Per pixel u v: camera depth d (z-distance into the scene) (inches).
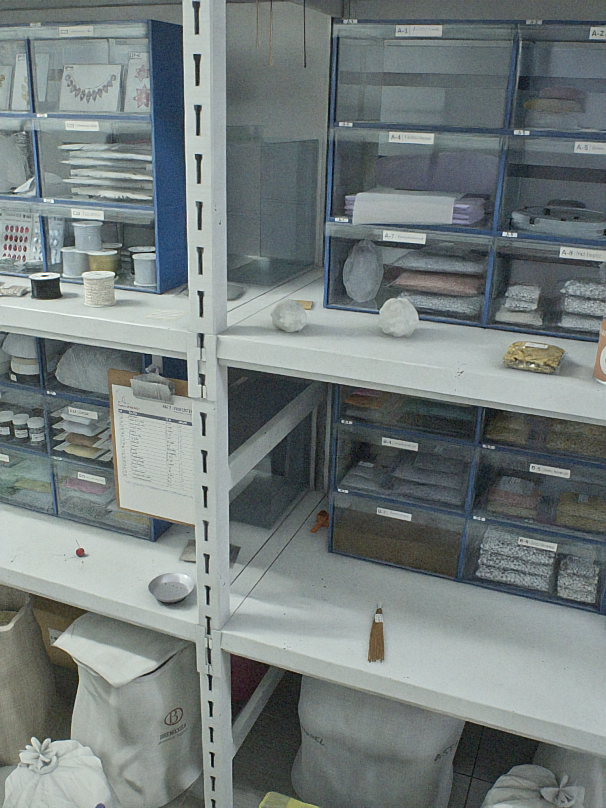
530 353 49.91
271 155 80.64
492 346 54.80
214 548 62.15
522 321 58.35
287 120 78.73
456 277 59.91
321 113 77.21
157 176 62.81
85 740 76.05
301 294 67.97
